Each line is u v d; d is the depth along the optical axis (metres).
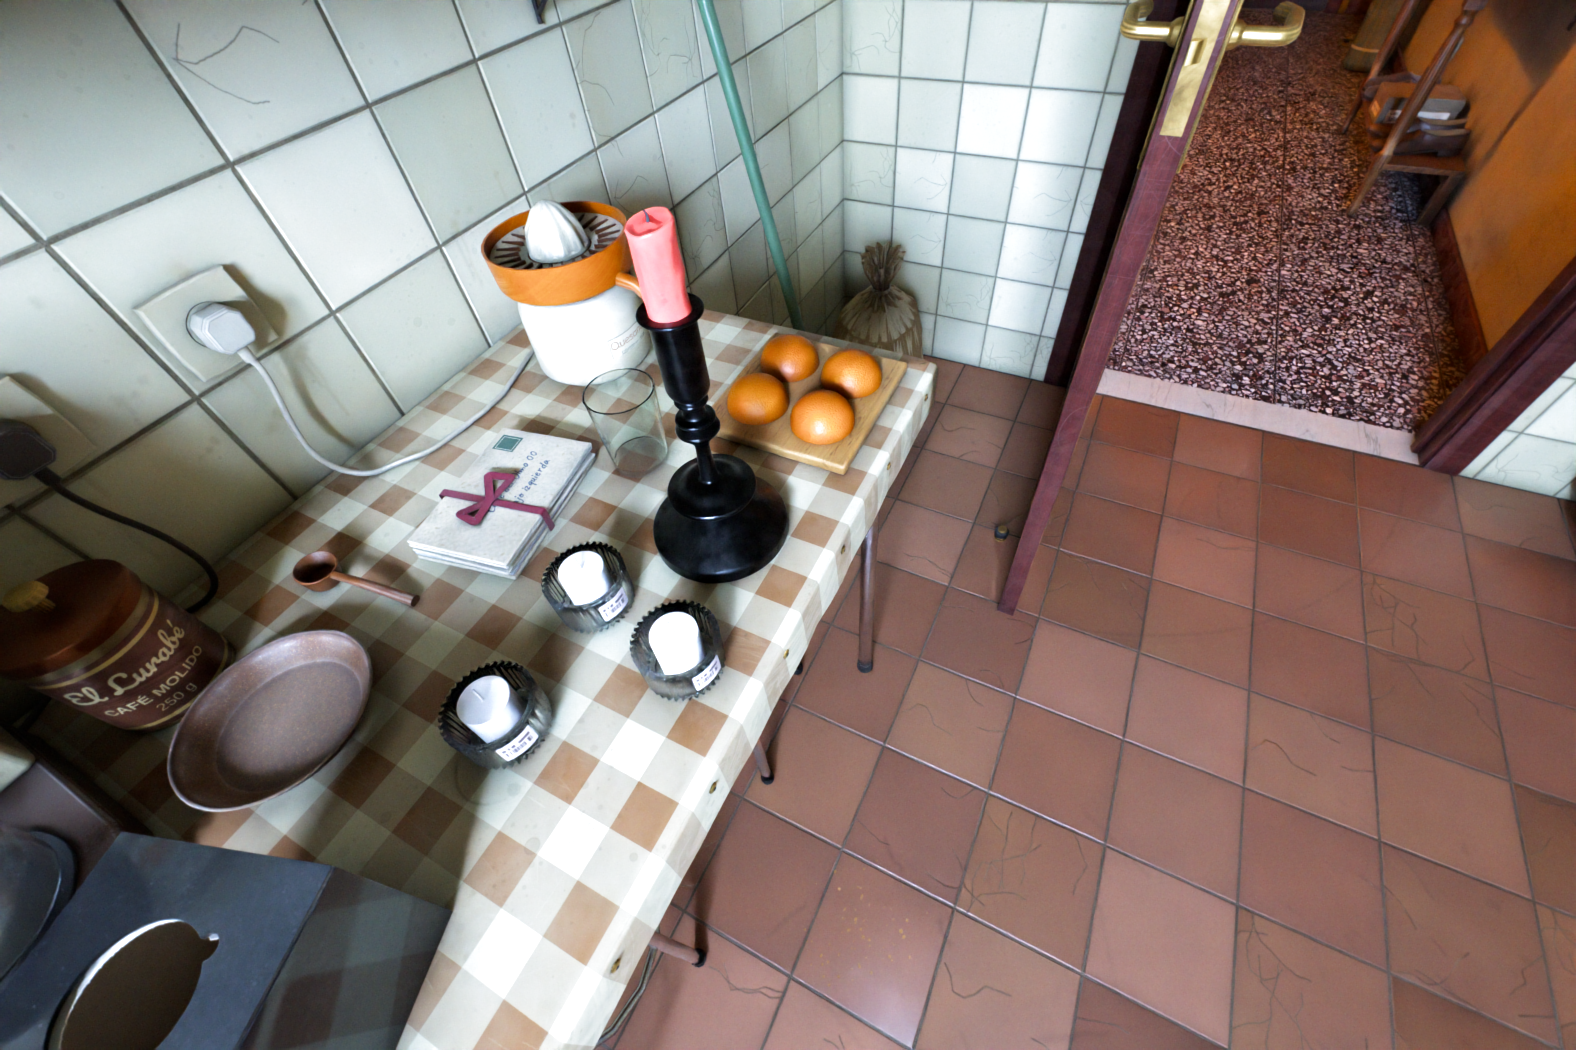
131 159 0.512
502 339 0.880
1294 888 1.040
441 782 0.489
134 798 0.497
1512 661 1.257
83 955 0.313
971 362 1.964
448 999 0.400
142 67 0.502
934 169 1.612
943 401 1.872
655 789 0.474
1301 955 0.983
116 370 0.541
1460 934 0.987
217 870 0.334
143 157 0.518
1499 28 2.308
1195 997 0.959
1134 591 1.417
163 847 0.343
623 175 0.999
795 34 1.312
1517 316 1.677
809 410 0.674
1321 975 0.966
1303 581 1.404
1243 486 1.589
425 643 0.570
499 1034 0.387
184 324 0.566
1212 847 1.086
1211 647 1.319
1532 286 1.658
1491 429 1.459
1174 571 1.443
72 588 0.482
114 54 0.487
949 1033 0.952
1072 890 1.059
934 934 1.033
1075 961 0.998
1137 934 1.014
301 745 0.512
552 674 0.542
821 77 1.462
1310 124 2.944
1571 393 1.351
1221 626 1.348
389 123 0.675
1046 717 1.249
